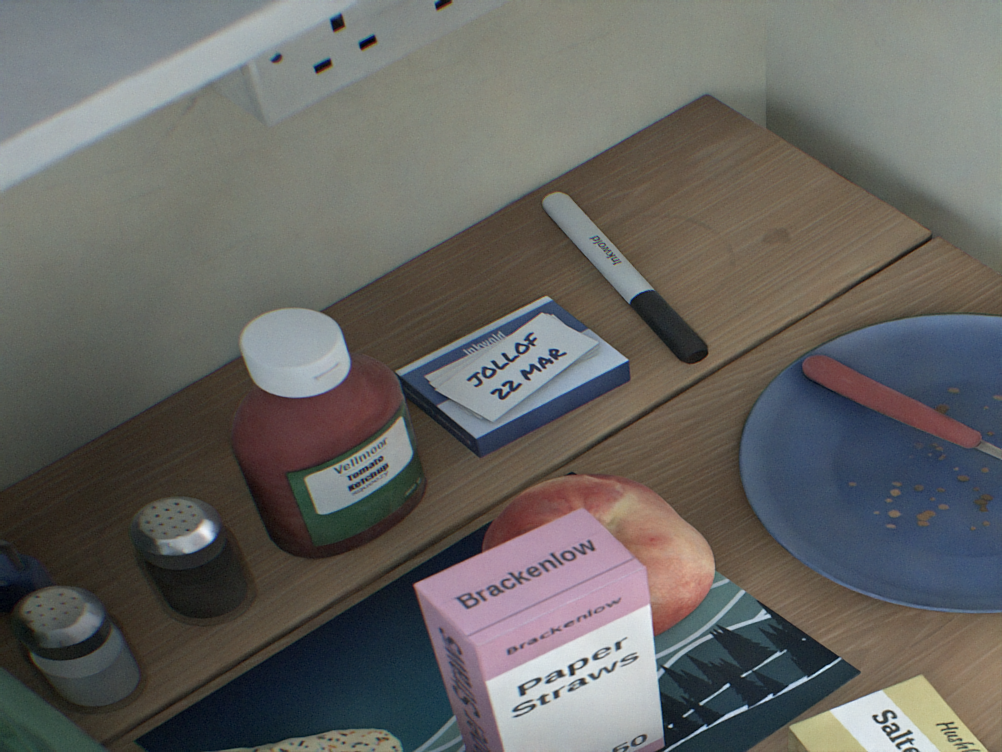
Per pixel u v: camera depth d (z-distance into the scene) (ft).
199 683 3.750
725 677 3.760
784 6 4.267
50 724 2.862
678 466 3.971
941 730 3.575
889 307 4.150
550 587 3.092
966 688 3.769
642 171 4.294
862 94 4.318
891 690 3.608
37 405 3.812
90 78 2.225
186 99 3.485
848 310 4.144
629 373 4.031
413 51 3.745
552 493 3.637
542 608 3.076
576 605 3.094
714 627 3.806
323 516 3.722
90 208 3.532
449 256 4.186
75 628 3.487
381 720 3.708
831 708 3.746
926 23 4.017
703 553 3.645
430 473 3.953
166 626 3.794
